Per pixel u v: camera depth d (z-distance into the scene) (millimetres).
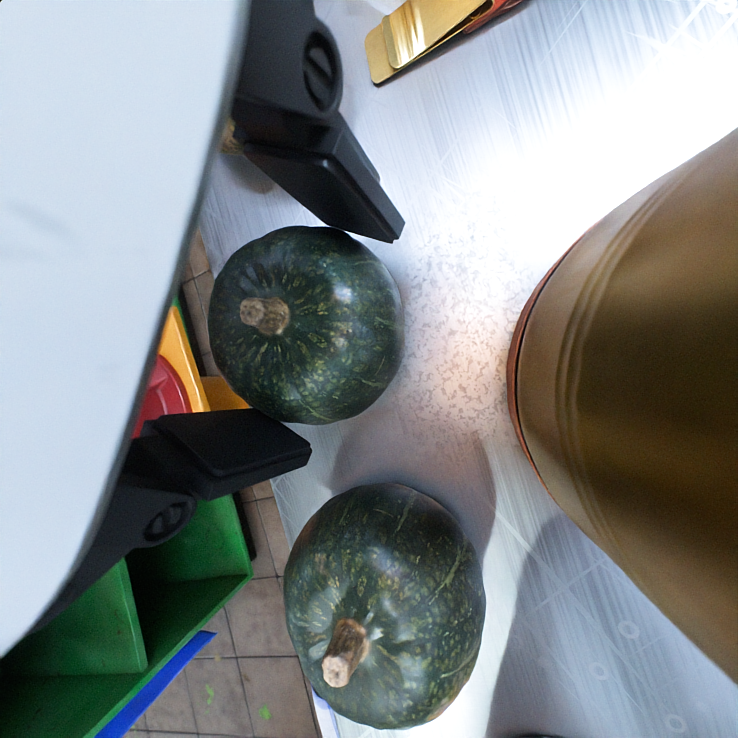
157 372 370
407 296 126
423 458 128
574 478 59
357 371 90
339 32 129
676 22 96
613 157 102
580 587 113
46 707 727
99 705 681
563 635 115
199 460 74
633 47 100
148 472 67
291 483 149
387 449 133
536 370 72
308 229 93
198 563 1102
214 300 95
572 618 114
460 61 115
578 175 106
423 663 81
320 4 131
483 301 117
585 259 65
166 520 67
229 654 1210
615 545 52
